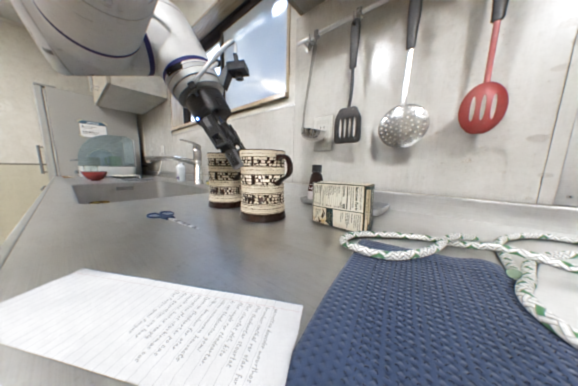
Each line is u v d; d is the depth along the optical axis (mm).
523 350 108
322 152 642
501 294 156
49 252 227
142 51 299
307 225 351
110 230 306
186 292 159
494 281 173
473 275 184
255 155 342
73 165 1636
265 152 342
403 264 204
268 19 851
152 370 99
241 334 121
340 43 563
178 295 156
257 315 136
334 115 600
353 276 178
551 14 326
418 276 182
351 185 307
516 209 362
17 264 199
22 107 1757
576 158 325
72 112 1597
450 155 431
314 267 204
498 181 388
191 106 349
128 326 125
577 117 320
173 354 107
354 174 580
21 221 341
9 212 1769
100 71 290
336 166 615
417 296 153
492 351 108
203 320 131
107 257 218
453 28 405
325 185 344
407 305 143
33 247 240
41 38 231
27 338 115
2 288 161
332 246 259
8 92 1693
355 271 187
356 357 103
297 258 223
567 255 227
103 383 93
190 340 116
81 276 179
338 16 558
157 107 1621
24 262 204
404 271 190
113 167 1494
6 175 1734
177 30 323
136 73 325
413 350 107
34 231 296
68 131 1592
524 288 150
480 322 128
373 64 512
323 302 143
